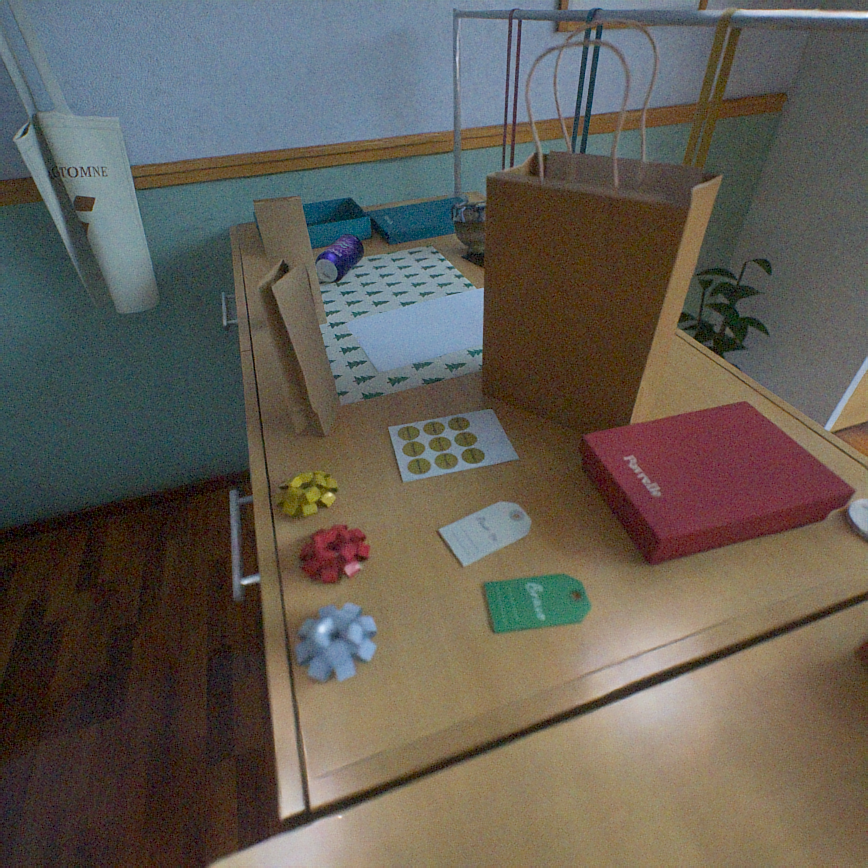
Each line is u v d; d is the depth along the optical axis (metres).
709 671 0.388
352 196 1.379
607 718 0.366
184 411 1.610
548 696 0.398
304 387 0.603
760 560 0.484
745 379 0.705
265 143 1.242
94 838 1.072
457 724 0.386
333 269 0.967
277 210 0.746
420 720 0.389
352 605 0.452
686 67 1.453
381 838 0.319
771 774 0.336
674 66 1.441
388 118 1.294
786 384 1.853
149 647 1.389
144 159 1.186
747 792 0.329
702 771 0.339
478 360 0.767
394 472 0.594
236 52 1.122
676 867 0.303
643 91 1.456
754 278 1.876
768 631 0.434
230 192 1.282
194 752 1.189
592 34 1.325
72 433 1.537
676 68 1.446
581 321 0.544
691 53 1.434
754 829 0.315
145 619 1.454
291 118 1.228
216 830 1.074
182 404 1.593
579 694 0.398
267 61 1.148
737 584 0.466
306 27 1.134
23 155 1.002
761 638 0.440
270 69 1.159
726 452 0.529
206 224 1.309
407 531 0.527
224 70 1.134
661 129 1.542
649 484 0.499
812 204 1.618
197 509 1.766
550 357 0.596
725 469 0.511
